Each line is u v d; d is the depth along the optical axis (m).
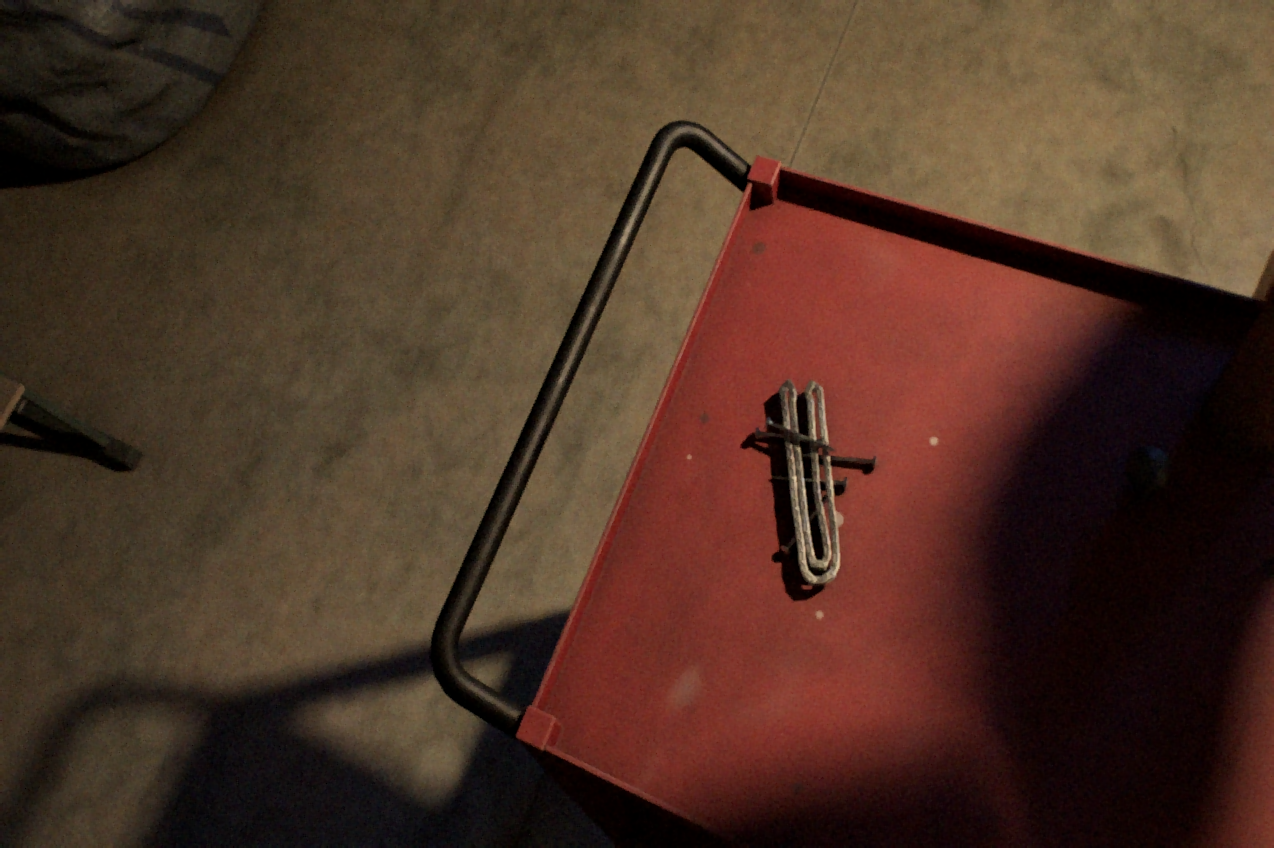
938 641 0.927
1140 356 0.985
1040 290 1.025
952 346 1.020
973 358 1.012
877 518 0.974
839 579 0.961
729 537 0.993
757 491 1.003
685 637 0.967
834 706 0.923
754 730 0.928
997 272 1.039
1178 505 0.932
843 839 0.884
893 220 1.079
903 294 1.048
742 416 1.033
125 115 2.296
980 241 1.051
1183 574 0.911
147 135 2.370
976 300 1.032
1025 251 1.035
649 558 0.999
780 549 0.980
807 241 1.087
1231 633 0.888
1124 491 0.944
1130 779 0.863
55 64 2.126
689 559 0.992
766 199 1.108
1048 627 0.915
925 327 1.032
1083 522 0.941
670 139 1.077
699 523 1.002
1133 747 0.871
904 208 1.062
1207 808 0.846
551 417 0.995
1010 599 0.929
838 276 1.067
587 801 1.072
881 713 0.914
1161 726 0.873
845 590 0.956
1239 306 0.971
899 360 1.025
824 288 1.066
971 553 0.949
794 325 1.057
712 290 1.074
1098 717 0.883
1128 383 0.978
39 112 2.253
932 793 0.885
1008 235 1.028
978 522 0.957
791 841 0.891
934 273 1.050
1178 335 0.985
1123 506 0.940
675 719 0.943
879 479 0.987
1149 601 0.908
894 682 0.921
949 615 0.933
